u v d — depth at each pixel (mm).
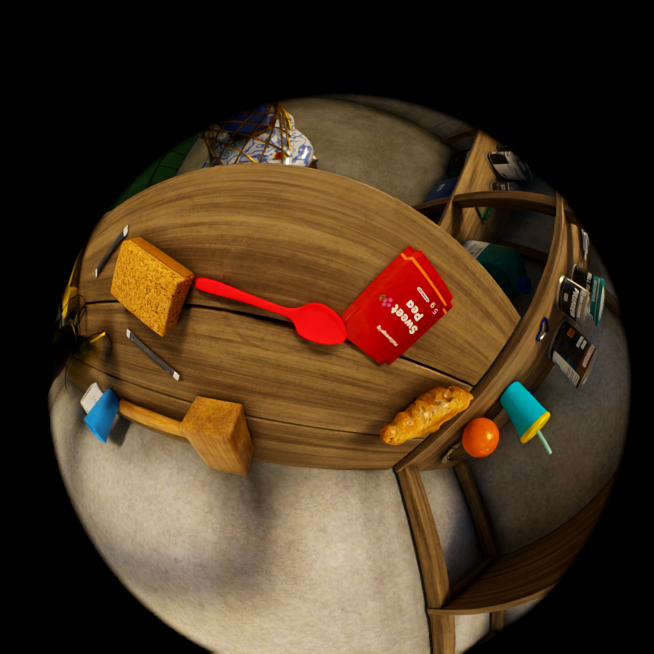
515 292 275
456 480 475
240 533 212
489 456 415
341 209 94
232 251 103
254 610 101
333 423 260
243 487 280
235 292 121
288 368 189
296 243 110
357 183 77
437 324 170
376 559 247
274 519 258
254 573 164
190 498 211
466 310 159
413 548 277
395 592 185
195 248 89
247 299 126
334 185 78
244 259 110
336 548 250
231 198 69
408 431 196
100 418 104
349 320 157
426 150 248
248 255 109
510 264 239
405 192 501
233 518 227
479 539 303
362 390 223
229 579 134
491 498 351
